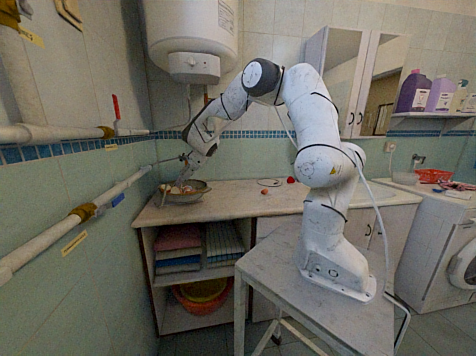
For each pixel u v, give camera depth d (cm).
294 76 45.1
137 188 79.0
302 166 39.0
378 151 144.9
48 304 32.6
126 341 61.7
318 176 36.9
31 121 27.1
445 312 117.5
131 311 66.8
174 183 89.9
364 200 97.6
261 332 106.0
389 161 149.8
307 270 49.7
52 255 33.9
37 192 31.5
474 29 128.9
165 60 74.2
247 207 82.3
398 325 109.7
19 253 24.3
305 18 107.3
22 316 27.9
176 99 107.6
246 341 101.5
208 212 77.3
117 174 61.2
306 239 49.8
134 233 73.2
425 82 115.9
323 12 108.1
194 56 67.6
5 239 26.1
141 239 76.7
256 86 47.8
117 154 61.9
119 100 65.5
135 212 75.4
